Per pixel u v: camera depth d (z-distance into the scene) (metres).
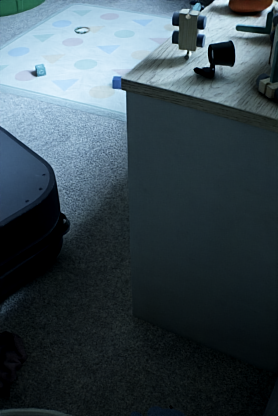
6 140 1.207
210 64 0.675
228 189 0.728
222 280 0.872
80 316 1.107
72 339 1.060
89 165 1.526
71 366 1.009
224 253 0.823
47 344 1.049
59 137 1.642
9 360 0.981
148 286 0.998
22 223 1.023
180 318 1.019
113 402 0.947
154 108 0.697
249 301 0.873
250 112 0.620
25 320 1.095
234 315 0.922
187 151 0.720
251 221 0.747
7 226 0.993
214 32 0.816
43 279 1.188
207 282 0.896
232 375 0.992
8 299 1.139
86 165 1.526
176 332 1.065
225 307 0.919
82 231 1.312
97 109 1.761
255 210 0.728
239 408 0.934
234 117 0.637
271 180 0.678
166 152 0.741
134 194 0.837
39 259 1.124
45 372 0.996
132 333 1.074
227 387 0.971
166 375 0.995
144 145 0.753
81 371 1.000
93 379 0.986
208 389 0.968
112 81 1.850
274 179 0.674
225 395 0.957
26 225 1.035
